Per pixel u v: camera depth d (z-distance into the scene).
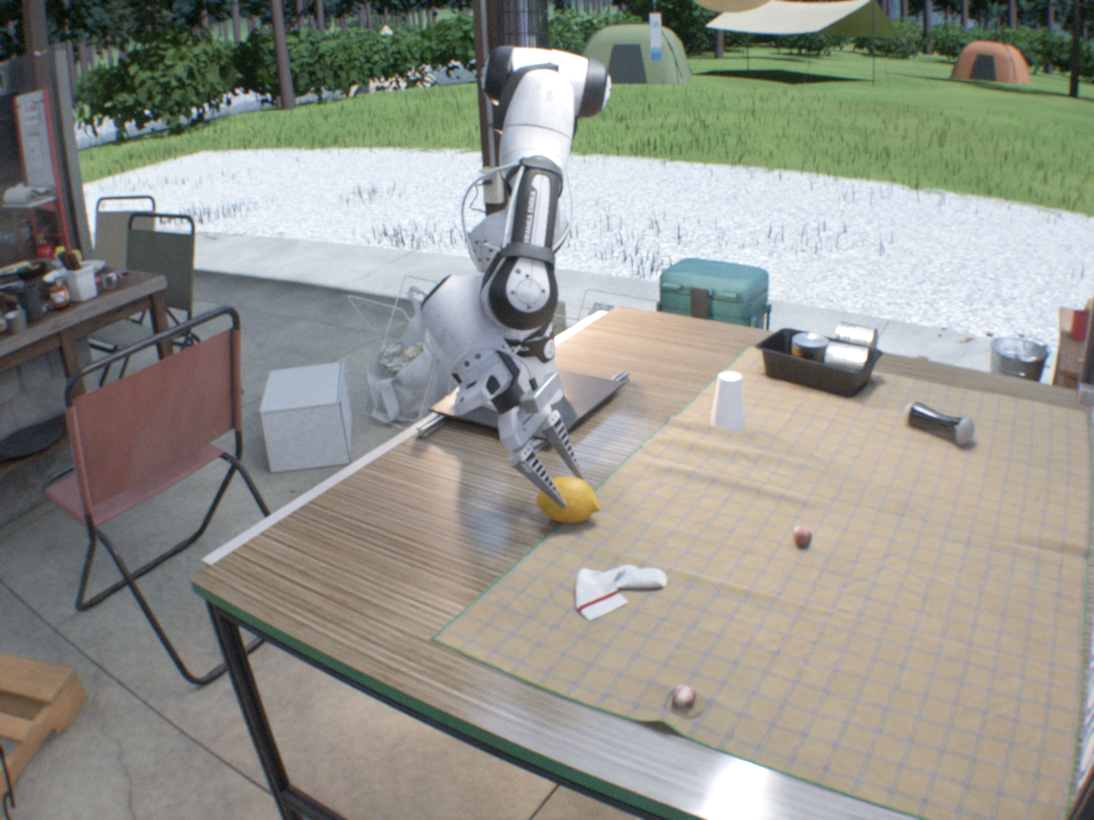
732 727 0.962
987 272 5.015
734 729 0.959
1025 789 0.803
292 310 4.822
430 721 1.065
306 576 1.284
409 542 1.362
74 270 2.693
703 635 1.121
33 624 2.250
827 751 0.909
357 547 1.354
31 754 1.700
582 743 0.959
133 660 2.127
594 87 1.368
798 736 0.937
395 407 3.347
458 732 1.044
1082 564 1.164
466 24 23.140
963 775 0.841
